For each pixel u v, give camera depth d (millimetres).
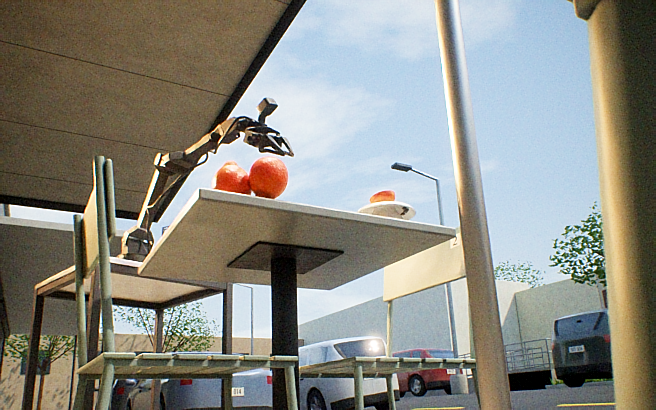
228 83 4406
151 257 1306
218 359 1005
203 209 1000
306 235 1170
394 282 1655
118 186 6303
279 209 1023
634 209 100
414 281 1569
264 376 8632
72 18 3629
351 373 1531
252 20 3706
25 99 4527
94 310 1436
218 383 8181
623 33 110
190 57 4068
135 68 4174
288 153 1541
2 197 6418
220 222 1071
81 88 4403
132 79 4309
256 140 1520
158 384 1994
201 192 957
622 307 99
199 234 1139
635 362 95
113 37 3824
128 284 1755
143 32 3785
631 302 97
